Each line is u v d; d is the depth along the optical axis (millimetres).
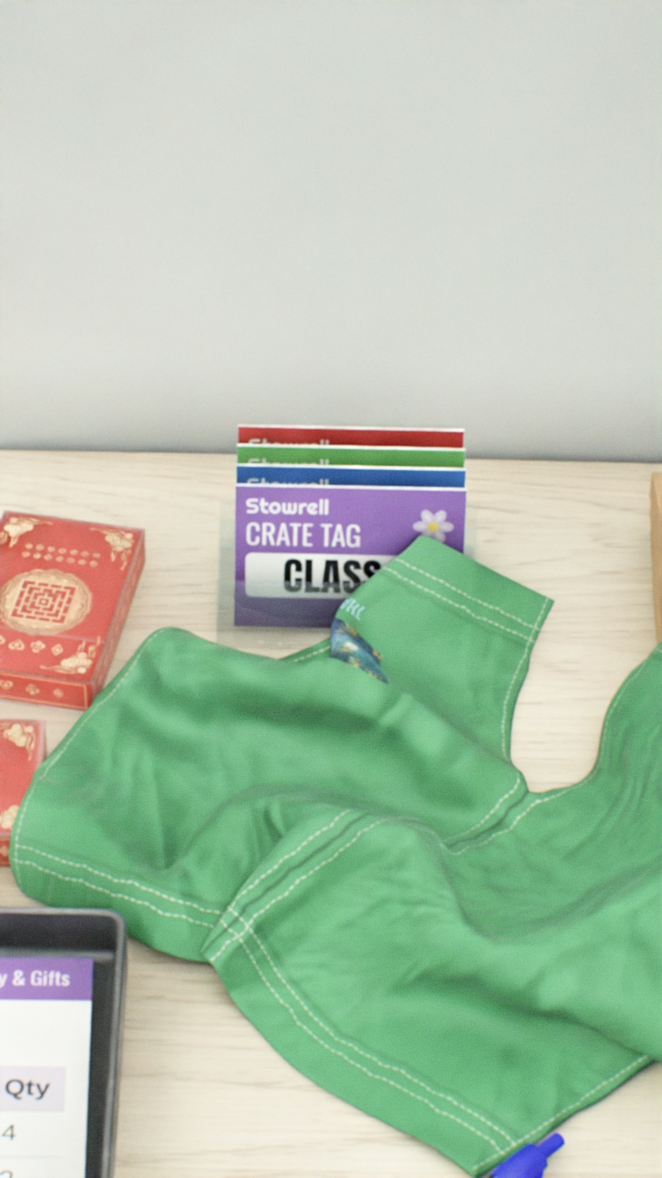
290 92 1110
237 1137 971
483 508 1209
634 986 972
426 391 1213
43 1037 989
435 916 994
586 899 1036
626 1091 988
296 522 1126
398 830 1014
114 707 1105
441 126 1121
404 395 1215
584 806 1079
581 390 1212
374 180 1139
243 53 1098
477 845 1061
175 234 1158
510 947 982
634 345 1196
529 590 1138
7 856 1052
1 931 1017
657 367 1204
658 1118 980
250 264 1168
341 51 1097
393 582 1119
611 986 972
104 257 1166
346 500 1121
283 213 1150
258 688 1080
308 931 1021
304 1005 1009
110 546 1159
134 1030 1003
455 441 1148
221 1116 977
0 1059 982
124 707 1108
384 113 1117
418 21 1088
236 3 1082
